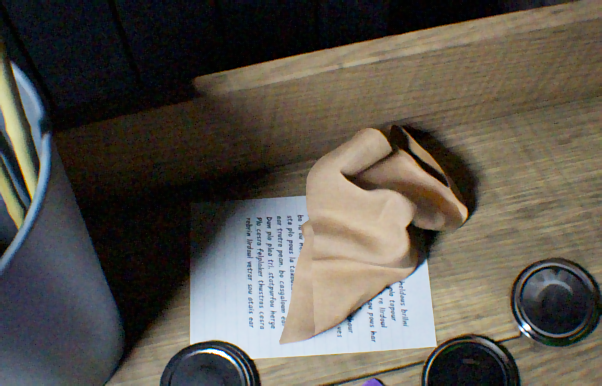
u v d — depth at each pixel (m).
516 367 0.567
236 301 0.597
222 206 0.631
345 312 0.566
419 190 0.602
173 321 0.593
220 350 0.570
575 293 0.578
